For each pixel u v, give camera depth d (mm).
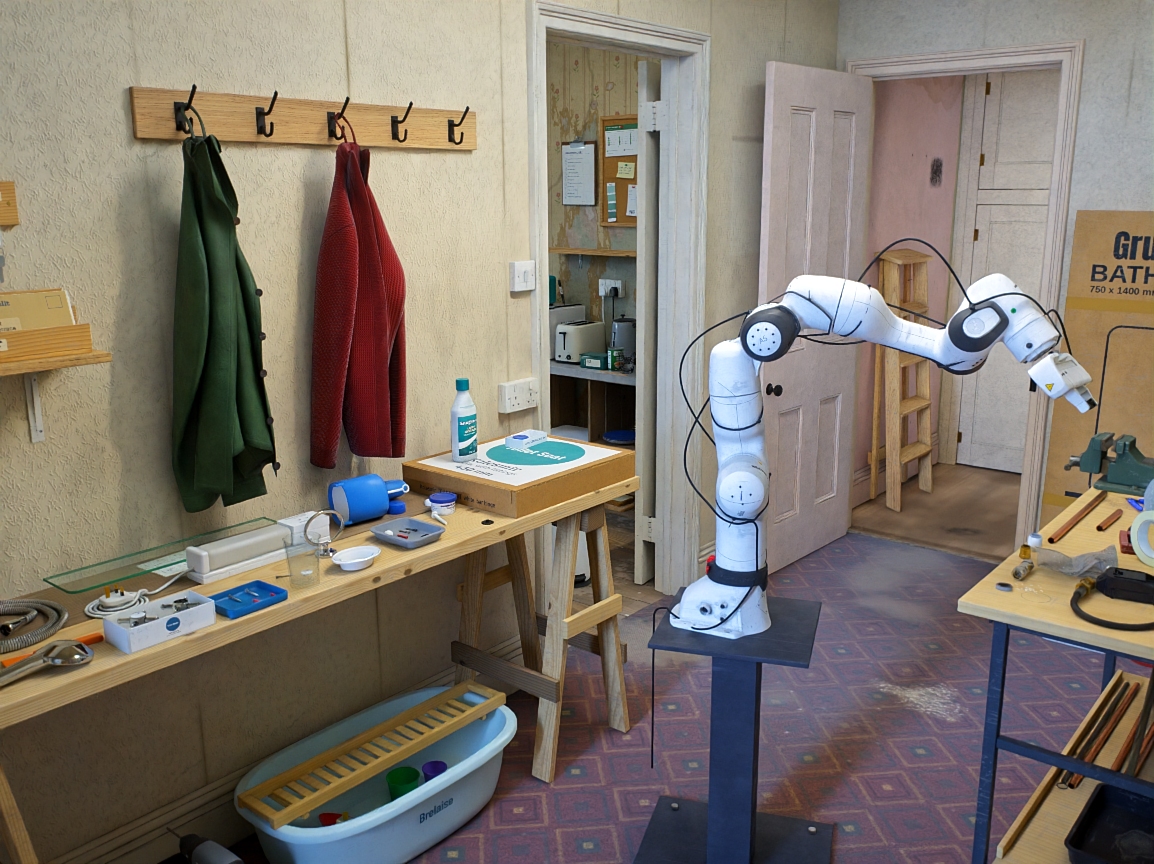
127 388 2184
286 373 2486
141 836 2344
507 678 2858
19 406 2019
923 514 5087
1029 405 4148
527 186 3044
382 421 2519
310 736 2633
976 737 3023
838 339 4438
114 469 2187
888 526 4910
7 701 1618
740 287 4065
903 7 4194
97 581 2114
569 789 2772
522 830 2596
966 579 4241
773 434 4138
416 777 2732
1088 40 3792
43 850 2185
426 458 2784
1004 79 5447
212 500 2311
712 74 3705
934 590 4127
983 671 3435
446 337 2877
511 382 3085
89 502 2155
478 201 2898
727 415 2155
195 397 2238
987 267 5675
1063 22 3834
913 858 2479
